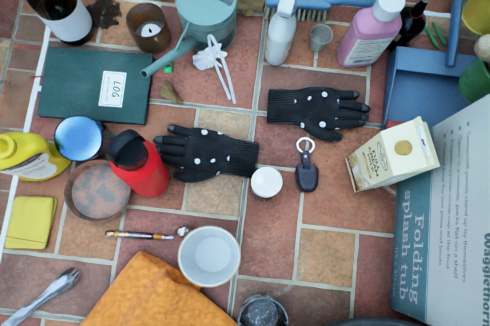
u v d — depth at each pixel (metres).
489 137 0.534
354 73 0.877
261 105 0.859
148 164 0.628
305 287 0.798
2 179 1.443
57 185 0.823
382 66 0.880
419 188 0.726
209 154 0.814
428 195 0.688
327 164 0.841
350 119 0.834
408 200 0.767
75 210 0.804
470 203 0.560
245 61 0.876
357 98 0.866
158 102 0.859
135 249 0.804
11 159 0.673
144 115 0.833
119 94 0.839
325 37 0.888
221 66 0.870
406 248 0.750
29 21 1.547
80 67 0.848
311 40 0.887
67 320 0.780
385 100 0.856
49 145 0.738
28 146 0.687
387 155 0.631
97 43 0.877
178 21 0.888
